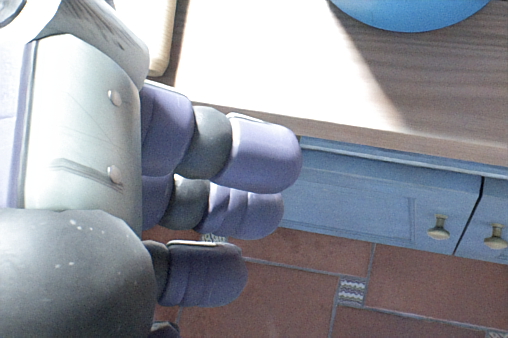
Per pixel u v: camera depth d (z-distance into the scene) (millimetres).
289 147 119
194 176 109
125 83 75
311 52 423
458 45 422
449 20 416
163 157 102
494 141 396
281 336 1216
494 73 414
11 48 66
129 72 80
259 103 410
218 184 115
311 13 434
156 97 103
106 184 64
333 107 407
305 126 423
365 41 425
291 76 417
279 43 426
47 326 51
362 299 1240
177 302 128
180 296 127
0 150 59
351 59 420
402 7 389
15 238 53
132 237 62
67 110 63
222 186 125
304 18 433
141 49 83
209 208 123
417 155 637
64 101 64
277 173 116
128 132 72
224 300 132
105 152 66
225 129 110
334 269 1262
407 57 420
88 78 68
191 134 105
